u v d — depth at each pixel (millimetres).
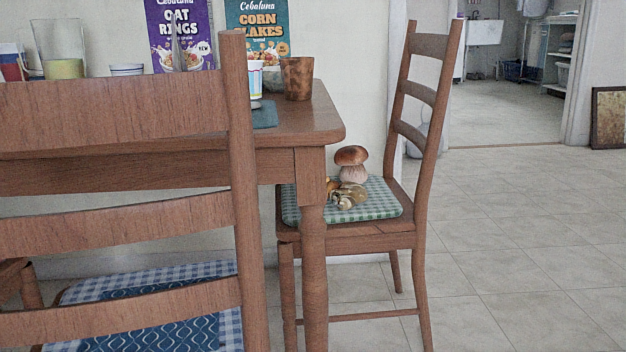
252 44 1377
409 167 2924
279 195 1328
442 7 2918
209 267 910
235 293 552
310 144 799
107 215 455
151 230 473
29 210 1673
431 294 1581
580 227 2034
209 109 438
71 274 1754
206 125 441
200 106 433
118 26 1483
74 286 859
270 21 1365
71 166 840
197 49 1382
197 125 437
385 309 1508
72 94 395
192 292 529
